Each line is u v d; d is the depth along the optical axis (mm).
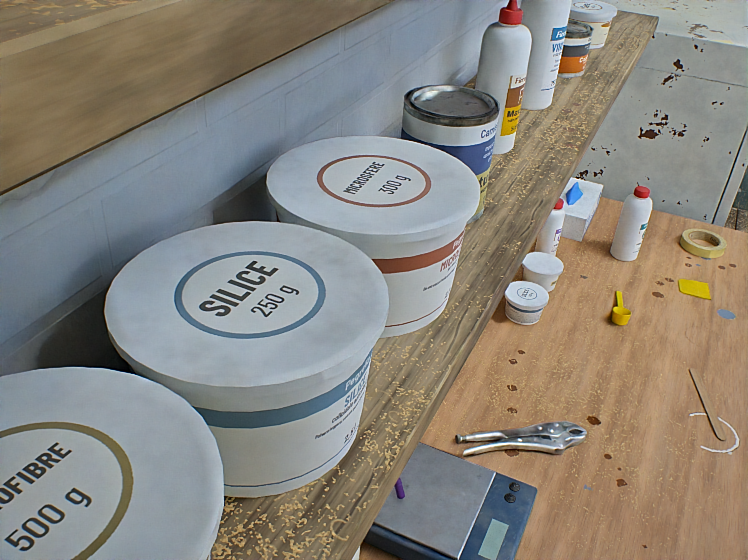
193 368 447
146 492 369
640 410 1392
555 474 1249
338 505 517
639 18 1709
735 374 1496
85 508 359
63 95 159
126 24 169
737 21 2064
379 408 599
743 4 2245
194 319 486
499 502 1137
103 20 164
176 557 340
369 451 560
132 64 175
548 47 1120
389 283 632
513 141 1033
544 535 1145
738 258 1879
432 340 676
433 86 855
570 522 1169
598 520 1175
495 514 1117
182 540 347
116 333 469
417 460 1189
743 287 1767
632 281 1761
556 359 1503
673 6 2170
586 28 1322
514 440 1287
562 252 1854
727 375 1492
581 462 1275
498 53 947
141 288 512
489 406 1377
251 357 459
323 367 453
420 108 795
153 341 466
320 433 501
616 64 1405
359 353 471
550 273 1663
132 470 380
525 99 1169
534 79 1148
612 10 1456
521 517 1116
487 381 1435
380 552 1103
